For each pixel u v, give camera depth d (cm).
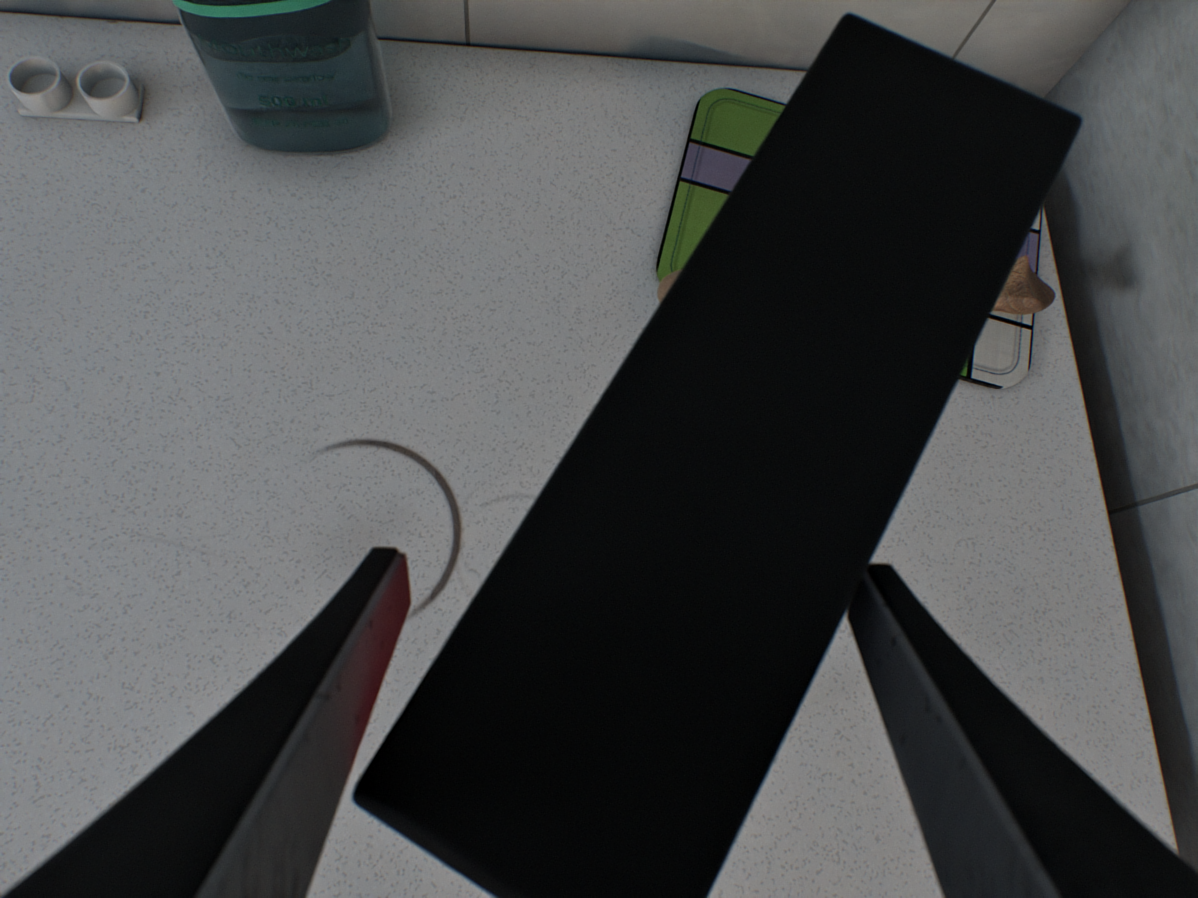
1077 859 5.9
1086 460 44.1
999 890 6.4
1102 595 41.9
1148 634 43.8
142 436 38.4
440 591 37.9
